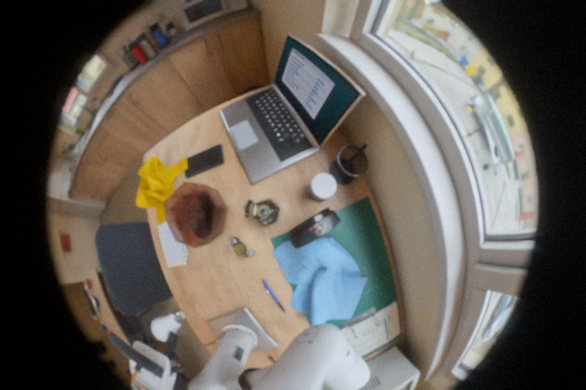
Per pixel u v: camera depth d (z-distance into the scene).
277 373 0.095
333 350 0.121
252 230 0.428
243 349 0.287
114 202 1.182
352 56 0.237
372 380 0.231
